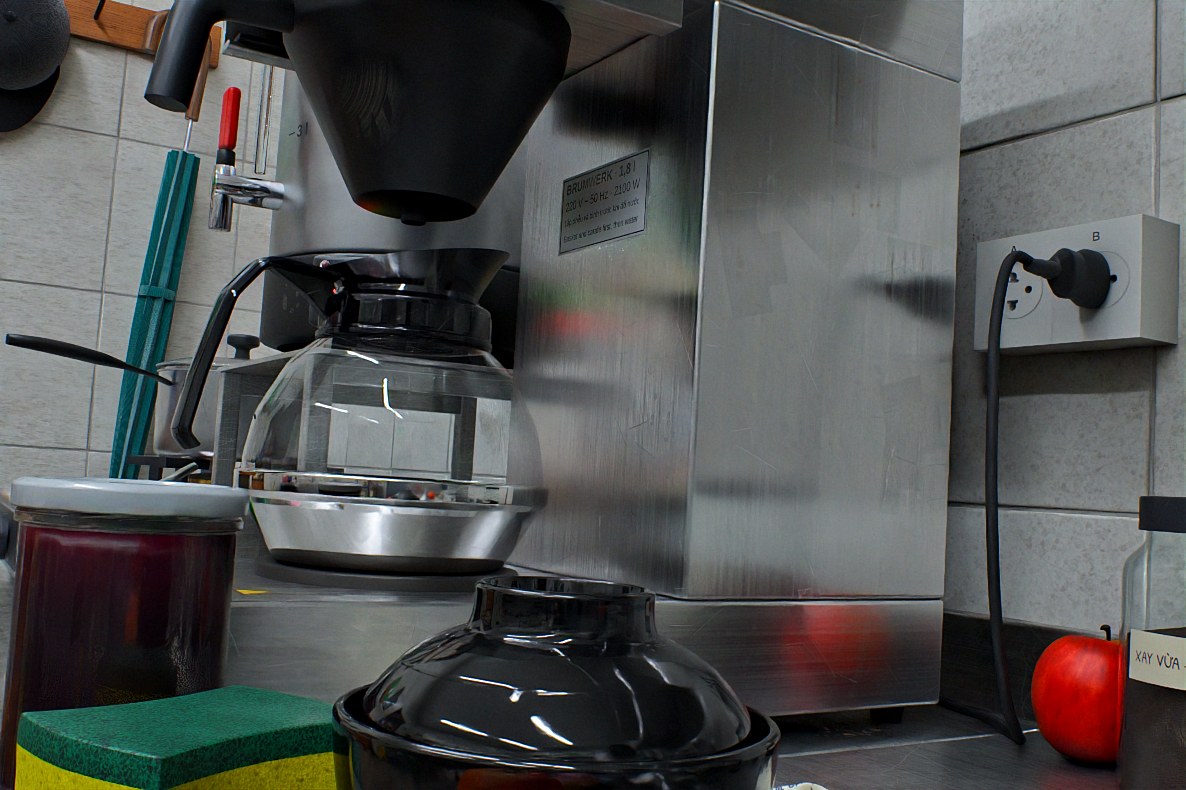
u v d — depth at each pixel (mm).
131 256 1838
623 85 684
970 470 792
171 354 1866
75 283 1793
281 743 336
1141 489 681
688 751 246
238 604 470
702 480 595
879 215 669
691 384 598
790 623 623
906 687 668
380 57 570
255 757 329
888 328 669
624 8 581
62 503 389
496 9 572
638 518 628
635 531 630
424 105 579
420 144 586
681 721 249
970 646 751
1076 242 691
